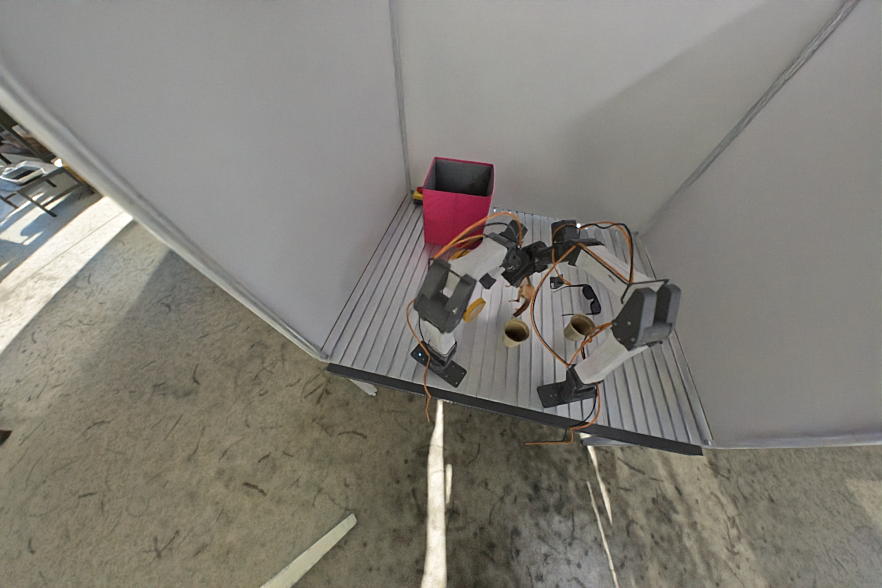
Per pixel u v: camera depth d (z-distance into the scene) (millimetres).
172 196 320
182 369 1373
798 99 640
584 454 1268
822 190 562
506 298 953
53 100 204
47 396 1223
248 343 1494
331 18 522
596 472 1224
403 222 1176
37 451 1080
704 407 749
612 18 672
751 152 753
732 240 768
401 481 1154
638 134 893
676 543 1073
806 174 600
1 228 1916
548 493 1163
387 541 1027
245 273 460
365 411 1321
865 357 448
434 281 425
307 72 496
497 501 1133
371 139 820
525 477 1195
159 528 981
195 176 342
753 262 694
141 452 1130
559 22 702
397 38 797
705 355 782
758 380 624
